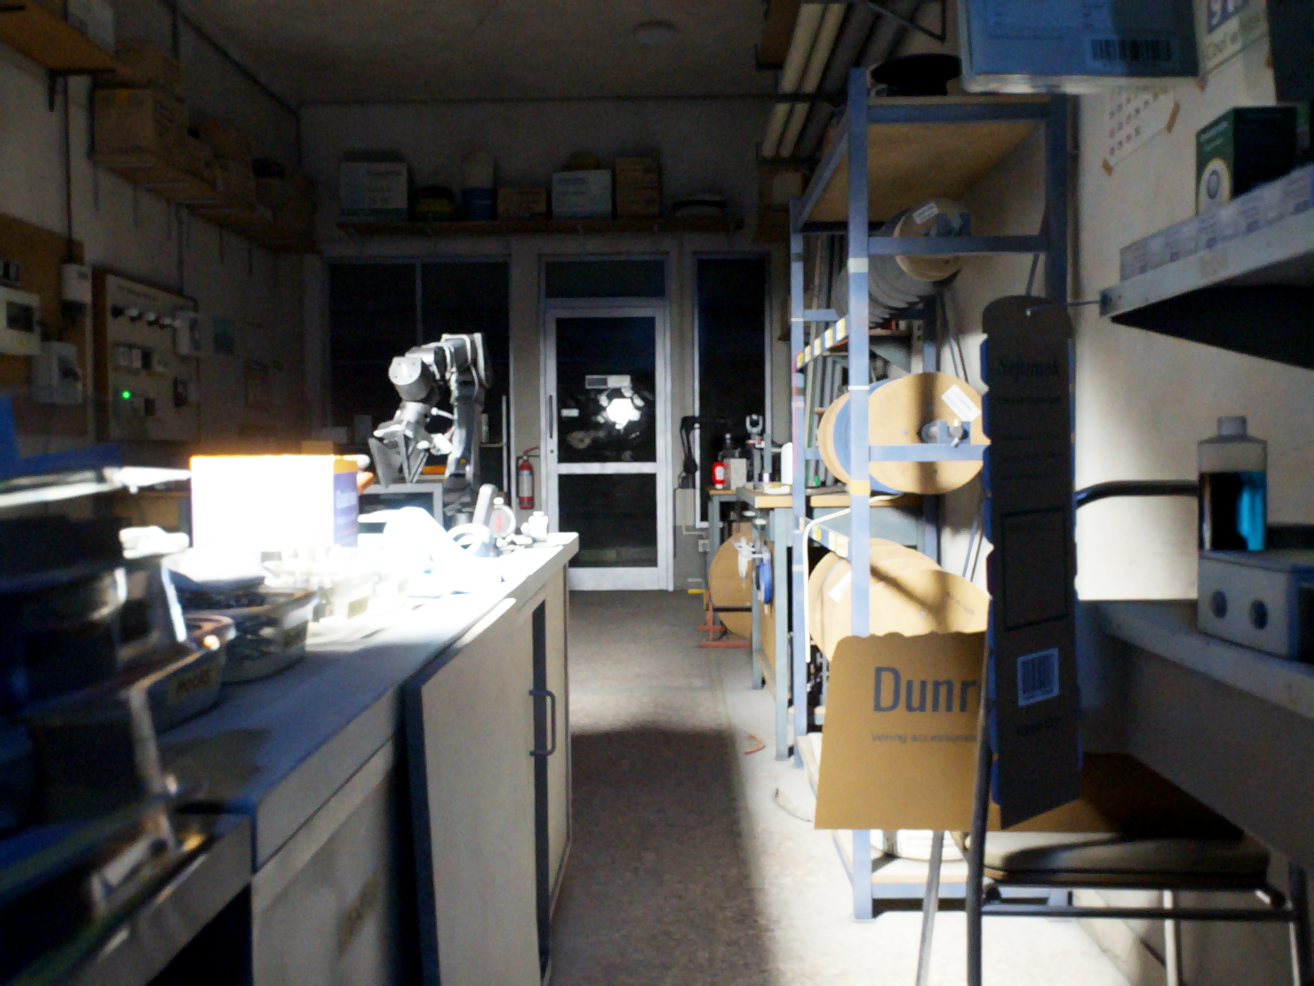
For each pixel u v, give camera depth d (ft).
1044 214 8.091
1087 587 7.629
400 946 3.097
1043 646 4.282
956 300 11.077
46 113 16.115
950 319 11.324
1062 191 7.700
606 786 11.157
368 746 2.733
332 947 2.491
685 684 16.065
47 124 16.138
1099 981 6.952
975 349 10.398
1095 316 7.435
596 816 10.233
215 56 22.120
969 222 7.749
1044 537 4.283
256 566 3.834
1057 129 7.689
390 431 7.051
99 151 17.263
